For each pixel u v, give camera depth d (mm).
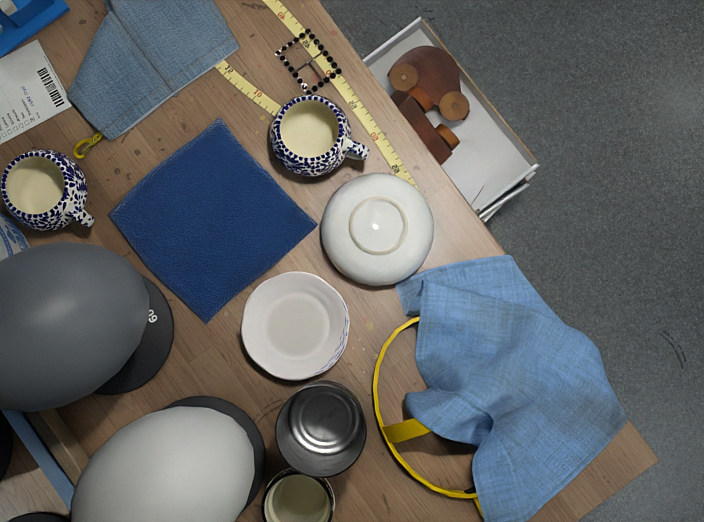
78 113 1284
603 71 2205
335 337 1233
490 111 1937
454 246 1268
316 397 1248
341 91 1284
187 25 1287
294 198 1274
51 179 1268
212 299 1257
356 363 1255
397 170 1275
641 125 2194
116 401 1252
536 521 1237
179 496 904
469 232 1269
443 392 1196
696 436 2134
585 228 2175
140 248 1263
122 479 908
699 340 2152
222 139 1276
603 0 2220
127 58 1282
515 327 1241
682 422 2137
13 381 925
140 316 997
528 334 1231
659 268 2166
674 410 2139
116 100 1279
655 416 2138
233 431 980
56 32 1294
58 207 1190
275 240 1264
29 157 1233
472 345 1239
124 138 1281
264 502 1123
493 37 2213
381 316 1260
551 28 2214
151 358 1247
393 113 1283
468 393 1144
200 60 1286
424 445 1246
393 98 1851
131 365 1245
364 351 1256
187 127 1282
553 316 1259
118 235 1270
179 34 1286
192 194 1270
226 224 1266
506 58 2209
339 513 1238
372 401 1251
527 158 1934
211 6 1289
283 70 1288
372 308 1261
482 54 2210
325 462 1173
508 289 1261
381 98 1285
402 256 1203
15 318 914
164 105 1285
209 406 1242
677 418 2138
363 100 1285
